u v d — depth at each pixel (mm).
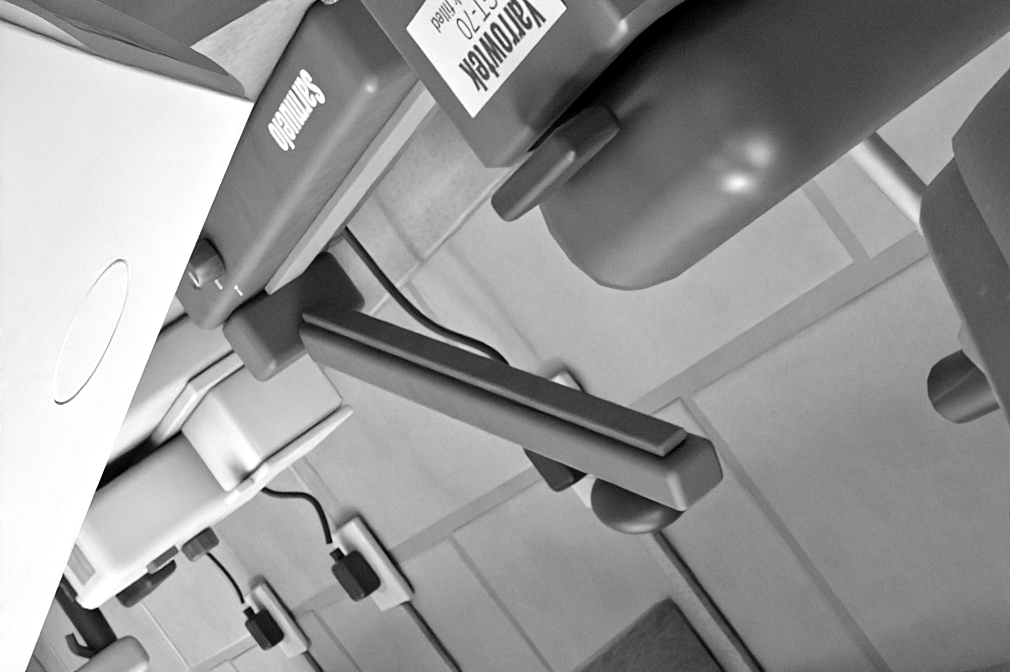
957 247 77
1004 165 75
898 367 925
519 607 1485
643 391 1141
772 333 1000
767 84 437
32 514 208
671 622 1257
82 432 214
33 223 171
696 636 1269
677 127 443
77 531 230
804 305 963
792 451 1046
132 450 1414
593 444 840
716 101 437
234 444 1296
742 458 1093
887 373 935
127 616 2665
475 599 1550
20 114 164
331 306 1030
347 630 1875
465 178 1118
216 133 215
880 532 1021
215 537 1503
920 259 868
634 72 457
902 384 930
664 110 445
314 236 958
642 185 466
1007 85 79
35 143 167
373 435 1524
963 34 468
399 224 1221
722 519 1150
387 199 1215
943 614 1015
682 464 803
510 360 1256
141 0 443
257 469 1292
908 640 1059
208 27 503
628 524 841
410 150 1153
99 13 223
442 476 1460
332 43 750
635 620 1264
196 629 2378
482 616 1559
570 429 855
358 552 1664
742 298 1002
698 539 1189
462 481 1435
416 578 1631
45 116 167
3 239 168
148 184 198
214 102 209
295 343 1046
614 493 846
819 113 442
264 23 733
